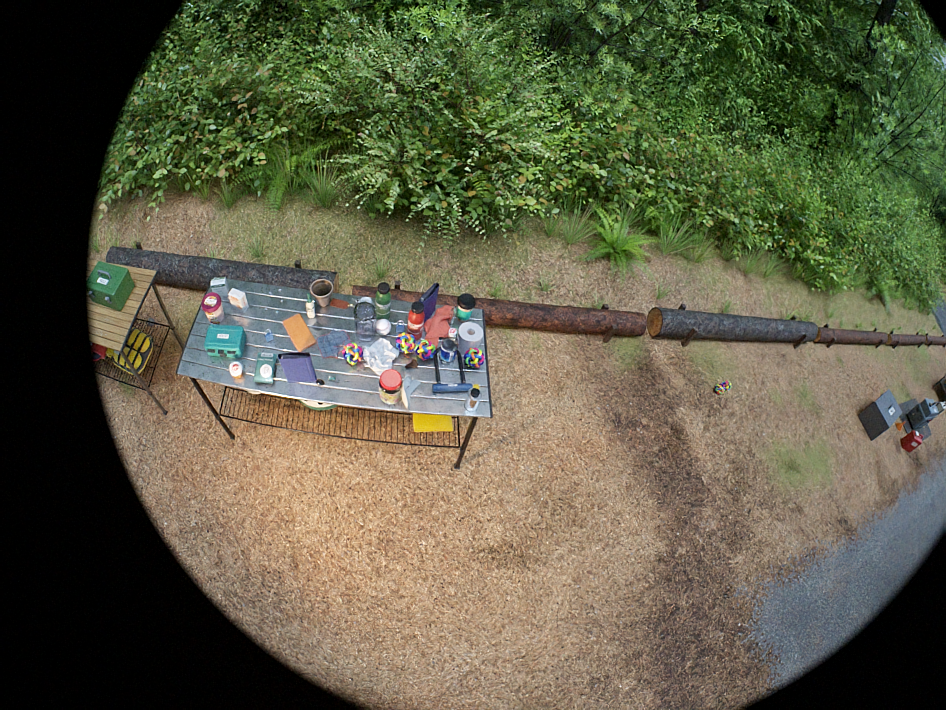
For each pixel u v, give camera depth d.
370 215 2.804
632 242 3.694
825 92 6.126
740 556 2.192
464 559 1.816
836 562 2.223
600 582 1.909
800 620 1.813
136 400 1.500
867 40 5.218
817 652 1.576
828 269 4.528
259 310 1.626
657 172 3.940
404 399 1.497
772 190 5.003
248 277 2.290
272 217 2.601
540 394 2.738
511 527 2.033
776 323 3.832
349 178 3.197
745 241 4.526
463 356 1.877
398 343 1.733
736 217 4.166
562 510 2.194
